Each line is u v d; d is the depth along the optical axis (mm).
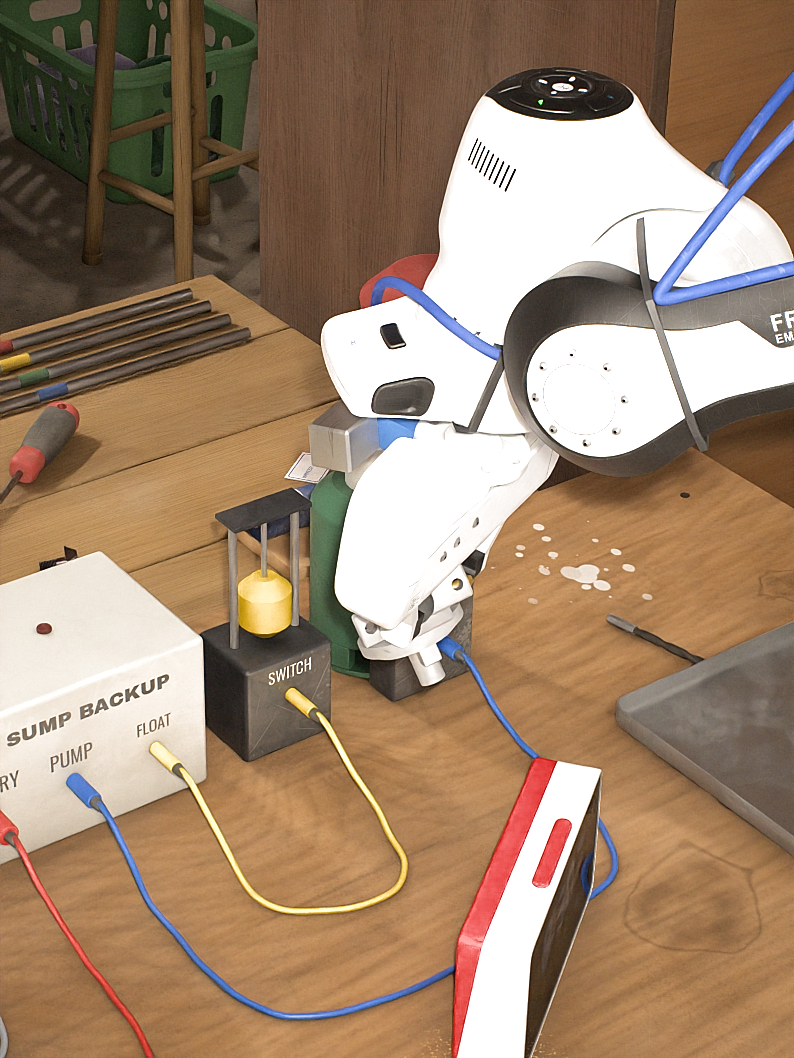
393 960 1446
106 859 1520
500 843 1383
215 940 1457
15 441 2133
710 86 1906
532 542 1855
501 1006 1327
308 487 2005
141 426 2161
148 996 1414
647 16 1844
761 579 1817
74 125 4472
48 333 2294
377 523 1217
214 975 1425
